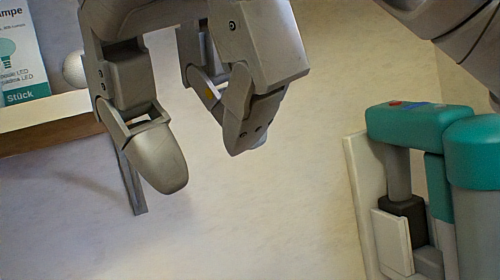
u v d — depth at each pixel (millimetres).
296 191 653
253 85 180
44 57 526
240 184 624
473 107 666
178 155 221
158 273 598
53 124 518
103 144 558
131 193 570
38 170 536
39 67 444
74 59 462
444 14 111
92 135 553
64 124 522
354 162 655
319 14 638
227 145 210
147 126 219
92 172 557
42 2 519
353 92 669
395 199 637
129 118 224
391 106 595
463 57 122
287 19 180
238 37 173
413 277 625
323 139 660
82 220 559
